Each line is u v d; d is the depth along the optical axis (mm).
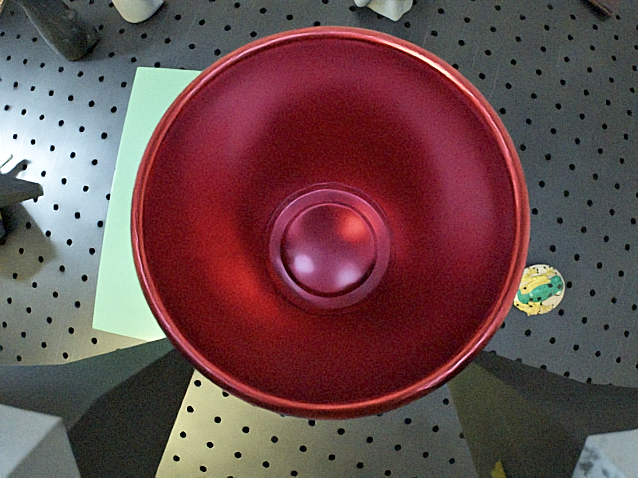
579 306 268
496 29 278
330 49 78
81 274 278
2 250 281
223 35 283
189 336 68
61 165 282
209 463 269
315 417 60
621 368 264
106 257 268
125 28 286
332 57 83
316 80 97
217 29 284
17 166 283
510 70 277
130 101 272
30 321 277
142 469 63
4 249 281
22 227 281
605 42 276
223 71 72
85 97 284
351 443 268
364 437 268
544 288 246
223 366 69
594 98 274
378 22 281
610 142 272
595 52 276
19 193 84
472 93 67
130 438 59
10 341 277
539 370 70
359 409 59
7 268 280
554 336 267
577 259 271
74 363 64
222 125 98
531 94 278
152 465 67
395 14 271
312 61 85
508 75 276
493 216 82
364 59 81
